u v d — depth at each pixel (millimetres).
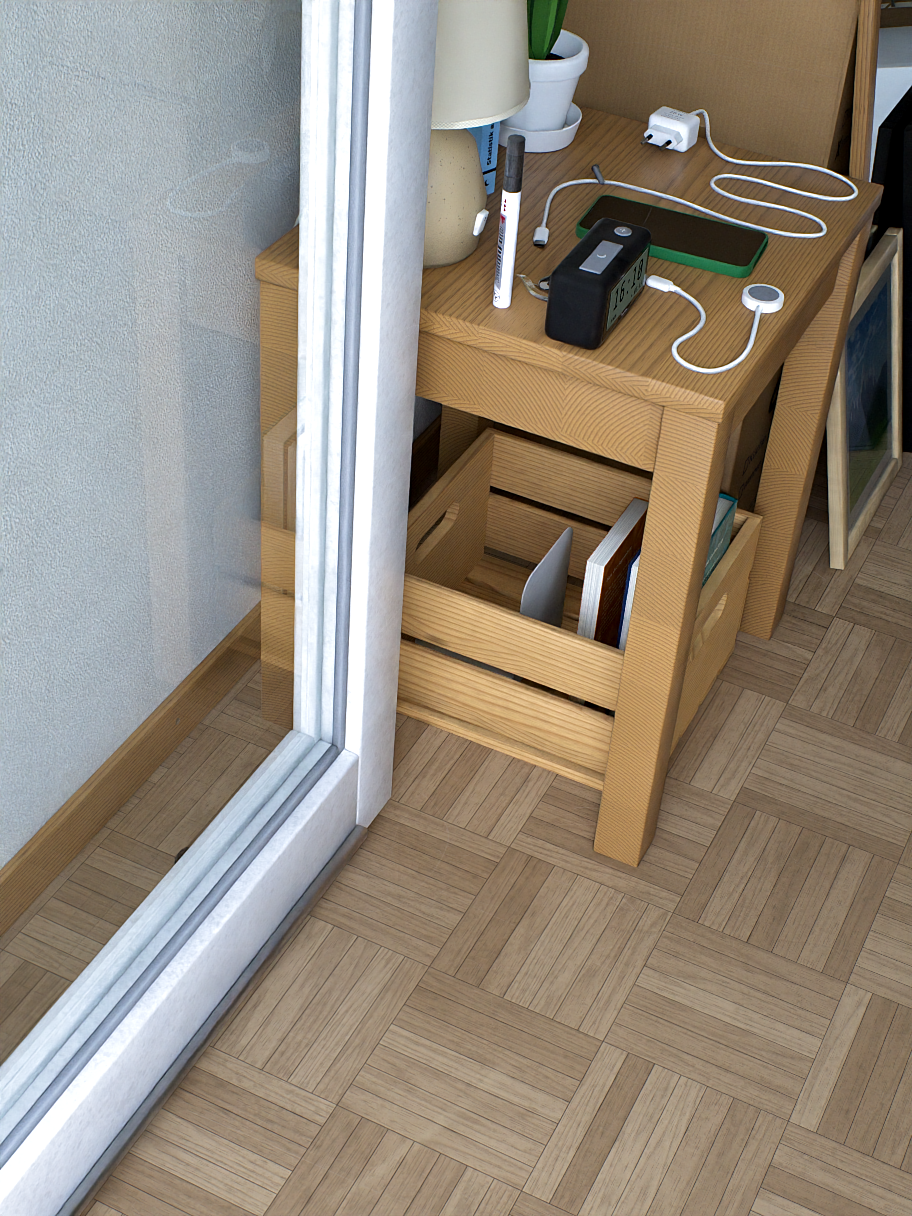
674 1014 1540
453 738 1784
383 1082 1468
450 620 1700
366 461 1390
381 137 1226
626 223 1427
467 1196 1393
